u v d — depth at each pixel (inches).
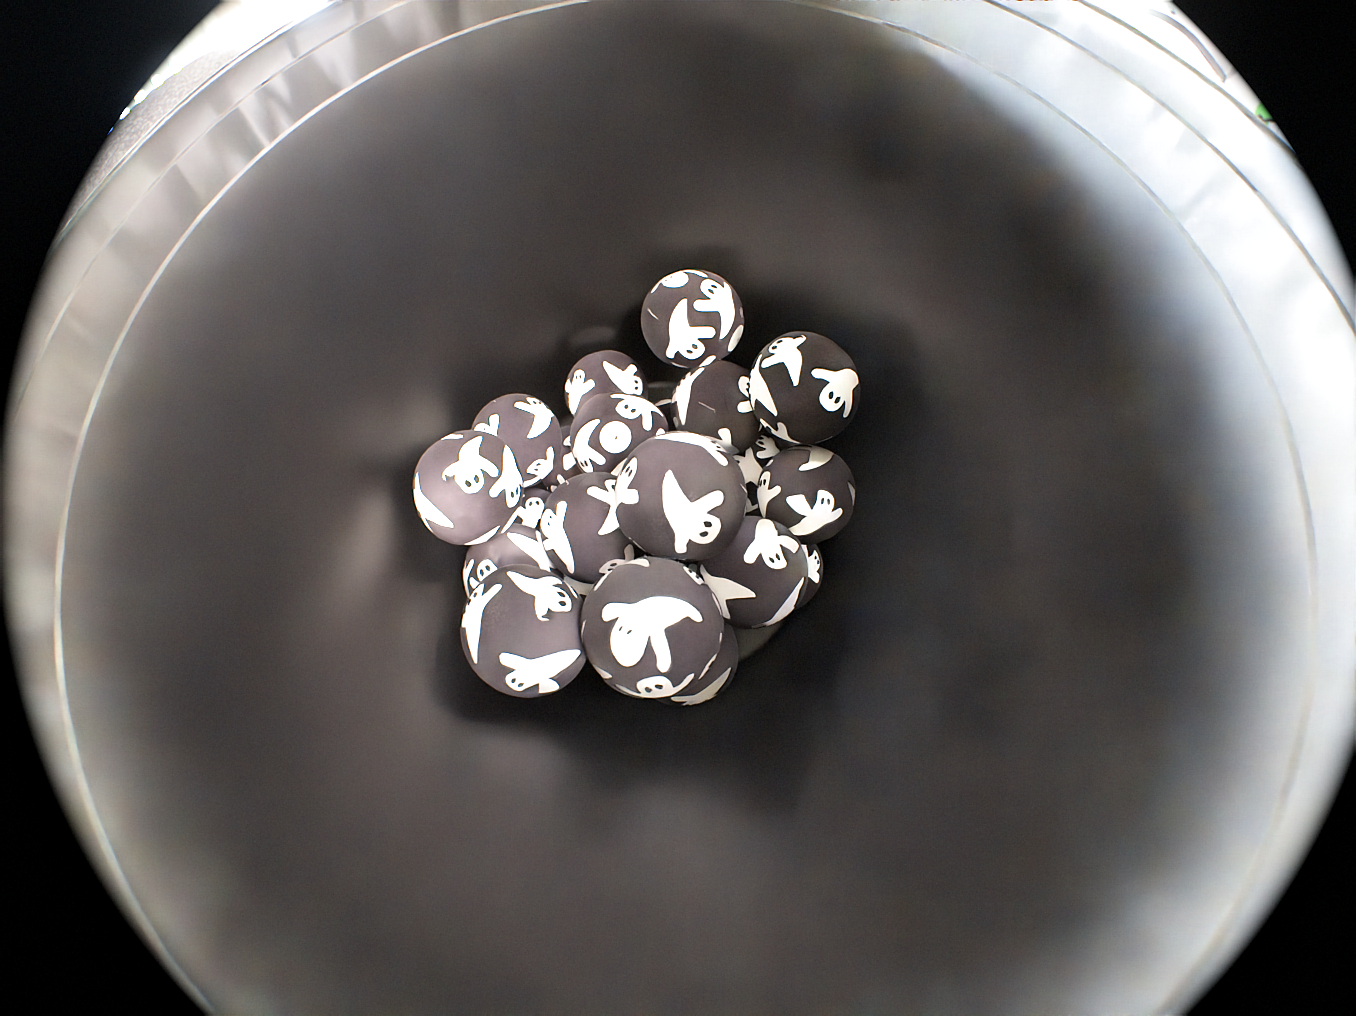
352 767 2.38
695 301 7.75
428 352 6.96
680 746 5.80
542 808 3.41
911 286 5.56
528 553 8.15
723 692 8.85
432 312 6.48
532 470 9.27
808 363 7.13
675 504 6.38
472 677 6.12
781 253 7.38
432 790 2.88
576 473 10.57
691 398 9.01
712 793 3.93
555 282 8.38
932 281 5.07
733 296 8.13
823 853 2.25
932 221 4.35
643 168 6.01
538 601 6.13
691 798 3.89
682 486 6.33
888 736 3.44
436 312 6.57
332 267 3.80
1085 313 2.60
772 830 2.84
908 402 6.86
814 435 7.90
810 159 5.00
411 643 5.35
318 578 4.00
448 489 6.50
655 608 5.75
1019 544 3.60
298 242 2.93
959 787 2.10
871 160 4.33
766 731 5.43
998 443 4.45
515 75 3.33
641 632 5.61
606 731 6.50
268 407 3.40
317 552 4.18
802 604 10.36
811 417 7.47
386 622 5.08
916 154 3.69
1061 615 2.48
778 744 4.78
